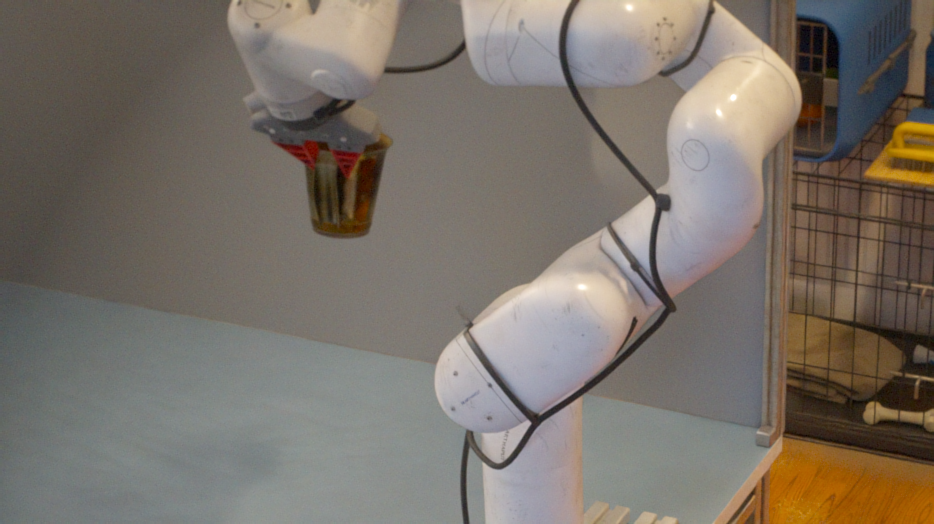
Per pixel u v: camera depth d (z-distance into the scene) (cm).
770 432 228.9
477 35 164.4
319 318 253.0
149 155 251.7
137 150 252.1
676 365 234.0
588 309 166.0
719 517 217.1
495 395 172.7
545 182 229.1
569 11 160.7
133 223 258.5
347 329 252.0
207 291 258.8
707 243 165.3
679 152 160.5
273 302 255.0
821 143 357.4
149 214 256.5
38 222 265.6
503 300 180.0
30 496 222.3
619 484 222.7
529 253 234.9
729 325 228.3
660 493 221.0
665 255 168.1
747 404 232.5
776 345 224.6
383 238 242.7
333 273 248.6
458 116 229.6
